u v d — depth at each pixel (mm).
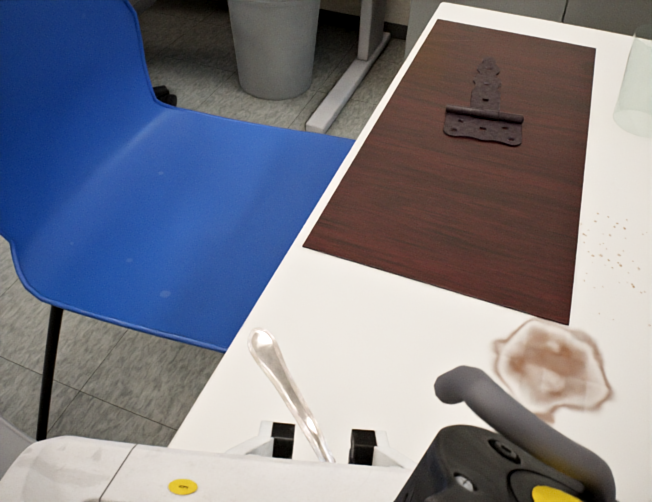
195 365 1291
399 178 620
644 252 557
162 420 1192
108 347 1315
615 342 478
